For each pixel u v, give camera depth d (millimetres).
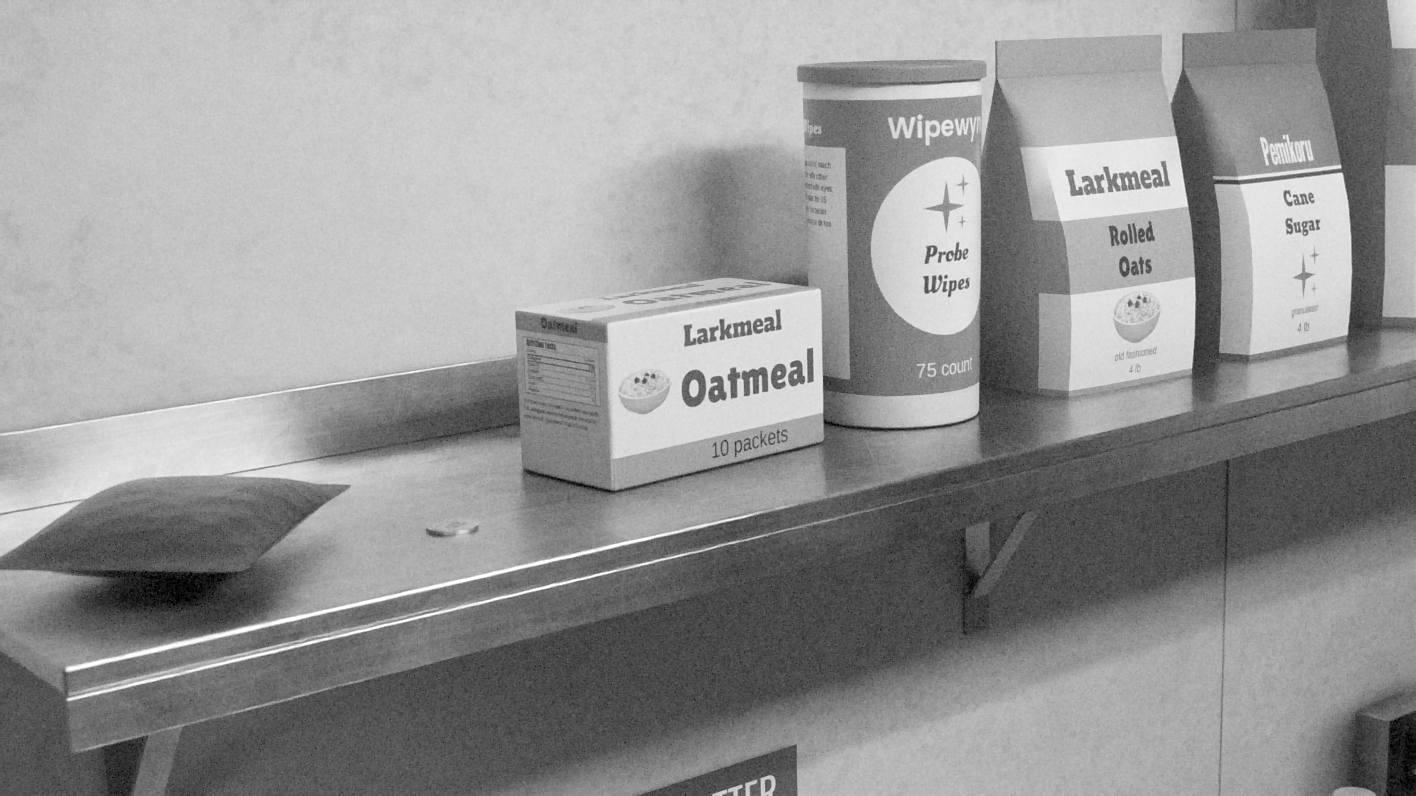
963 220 1100
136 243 1003
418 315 1110
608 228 1183
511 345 1152
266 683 789
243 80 1027
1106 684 1532
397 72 1082
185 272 1021
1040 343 1191
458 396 1129
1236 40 1305
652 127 1194
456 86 1106
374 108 1076
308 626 797
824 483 990
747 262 1253
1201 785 1627
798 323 1055
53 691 1005
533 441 1023
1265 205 1283
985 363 1232
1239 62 1310
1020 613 1458
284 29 1037
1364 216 1410
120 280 1000
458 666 1158
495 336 1144
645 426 990
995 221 1207
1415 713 1756
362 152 1075
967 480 1025
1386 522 1749
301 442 1071
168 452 1024
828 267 1109
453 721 1160
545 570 867
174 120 1006
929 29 1325
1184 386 1209
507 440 1111
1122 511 1516
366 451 1093
